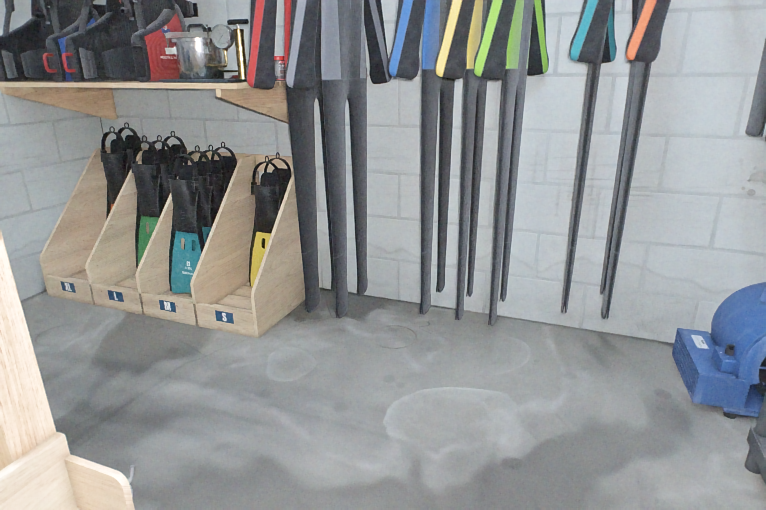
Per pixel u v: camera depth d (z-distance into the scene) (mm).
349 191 2326
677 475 1374
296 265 2312
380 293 2441
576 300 2111
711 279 1903
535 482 1354
